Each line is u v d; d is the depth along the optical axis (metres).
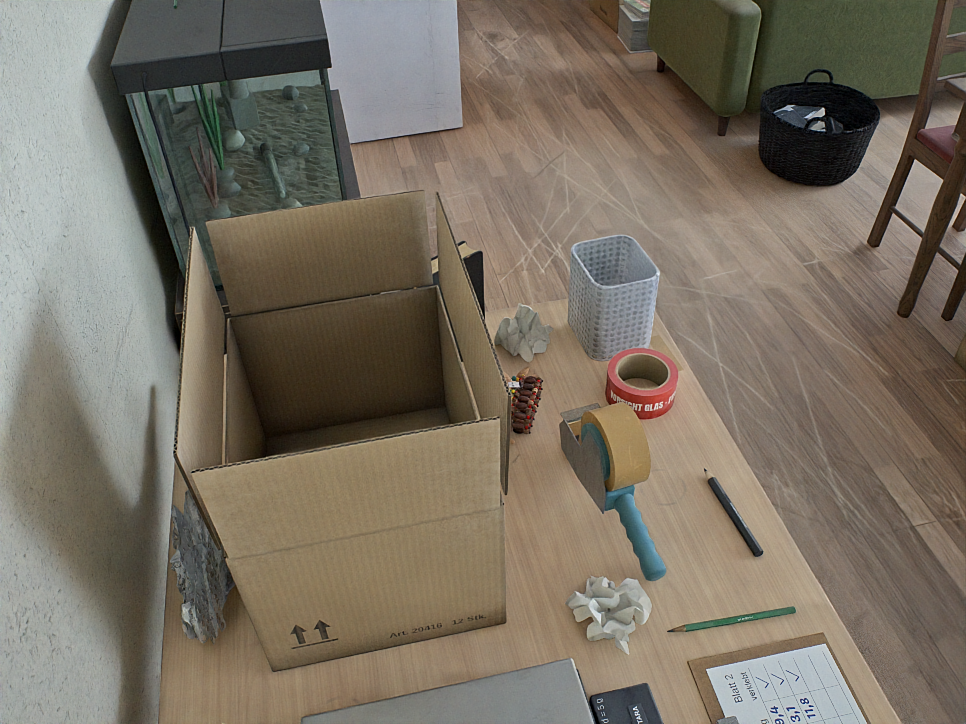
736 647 0.952
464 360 0.968
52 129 1.041
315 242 1.033
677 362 1.321
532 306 1.438
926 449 2.145
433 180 3.256
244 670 0.948
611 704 0.878
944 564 1.881
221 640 0.977
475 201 3.129
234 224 0.994
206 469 0.693
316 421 1.218
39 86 1.015
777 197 3.096
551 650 0.957
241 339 1.091
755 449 2.165
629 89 3.841
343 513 0.774
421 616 0.932
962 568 1.871
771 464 2.125
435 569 0.878
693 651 0.950
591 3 4.611
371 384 1.194
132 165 1.446
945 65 3.415
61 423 0.913
